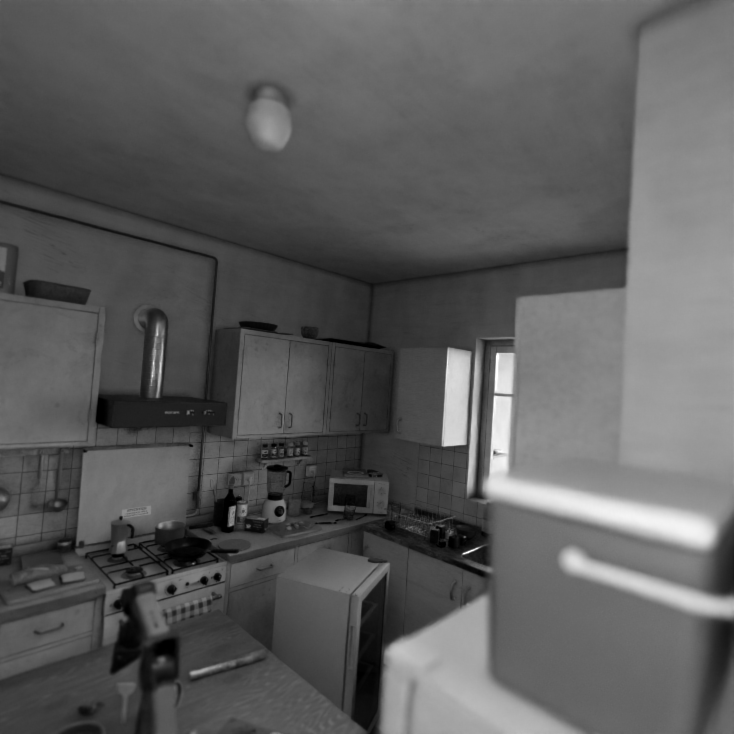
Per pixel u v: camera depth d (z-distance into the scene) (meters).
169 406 2.378
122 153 1.925
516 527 0.648
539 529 0.626
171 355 2.850
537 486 0.636
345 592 2.201
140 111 1.600
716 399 0.933
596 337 1.199
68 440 2.183
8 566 2.177
